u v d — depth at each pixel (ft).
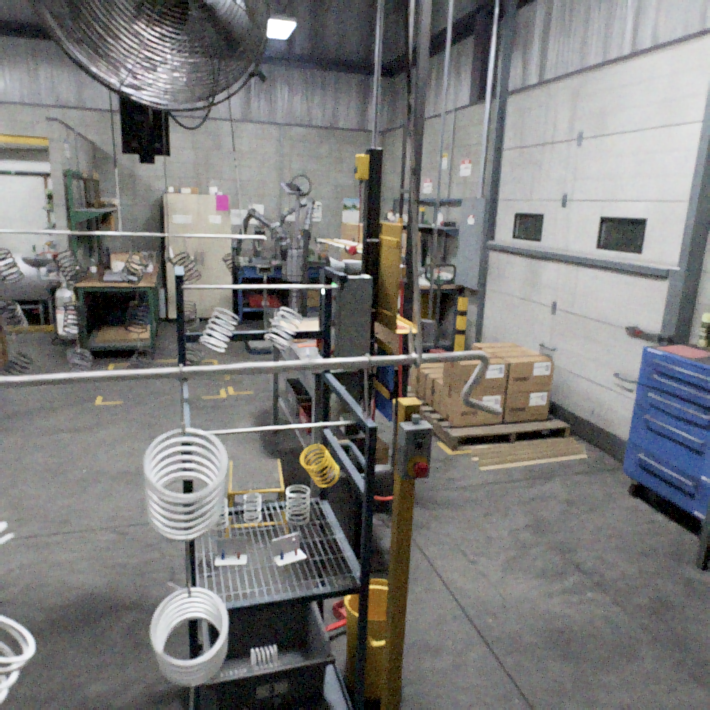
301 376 11.076
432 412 16.482
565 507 11.664
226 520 6.341
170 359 21.204
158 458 1.994
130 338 20.832
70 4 3.513
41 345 22.443
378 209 8.263
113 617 8.136
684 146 12.059
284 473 12.651
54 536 10.000
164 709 6.707
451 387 14.779
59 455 13.095
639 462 11.773
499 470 13.207
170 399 17.006
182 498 1.806
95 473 12.316
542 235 16.827
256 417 15.857
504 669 7.500
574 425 15.519
